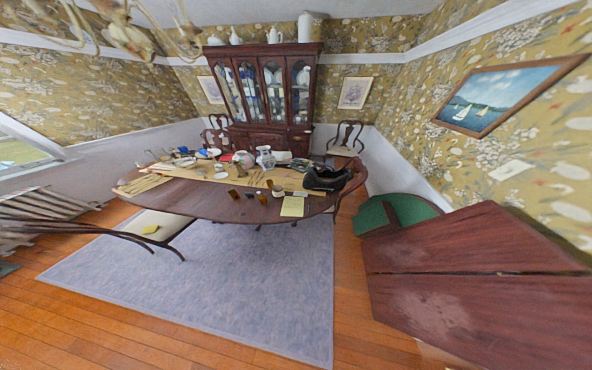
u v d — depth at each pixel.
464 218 0.610
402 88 1.600
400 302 0.754
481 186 0.651
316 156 2.997
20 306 0.925
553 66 0.492
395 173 1.394
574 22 0.478
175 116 2.370
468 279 0.532
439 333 0.558
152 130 2.086
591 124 0.410
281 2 1.222
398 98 1.649
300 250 1.260
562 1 0.501
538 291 0.389
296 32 1.631
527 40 0.592
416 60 1.424
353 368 0.737
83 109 1.474
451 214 0.664
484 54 0.758
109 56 1.563
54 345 0.789
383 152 1.761
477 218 0.568
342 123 2.426
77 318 0.881
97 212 1.611
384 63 1.711
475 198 0.666
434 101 1.059
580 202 0.403
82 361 0.745
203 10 1.371
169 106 2.253
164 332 0.836
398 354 0.777
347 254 1.241
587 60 0.438
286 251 1.250
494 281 0.470
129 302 0.944
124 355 0.763
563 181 0.438
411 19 1.411
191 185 1.066
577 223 0.402
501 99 0.627
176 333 0.833
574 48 0.468
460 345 0.493
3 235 1.146
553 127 0.478
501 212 0.509
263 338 0.816
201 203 0.904
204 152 1.541
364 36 1.561
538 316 0.377
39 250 1.214
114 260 1.168
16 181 1.210
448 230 0.653
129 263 1.150
